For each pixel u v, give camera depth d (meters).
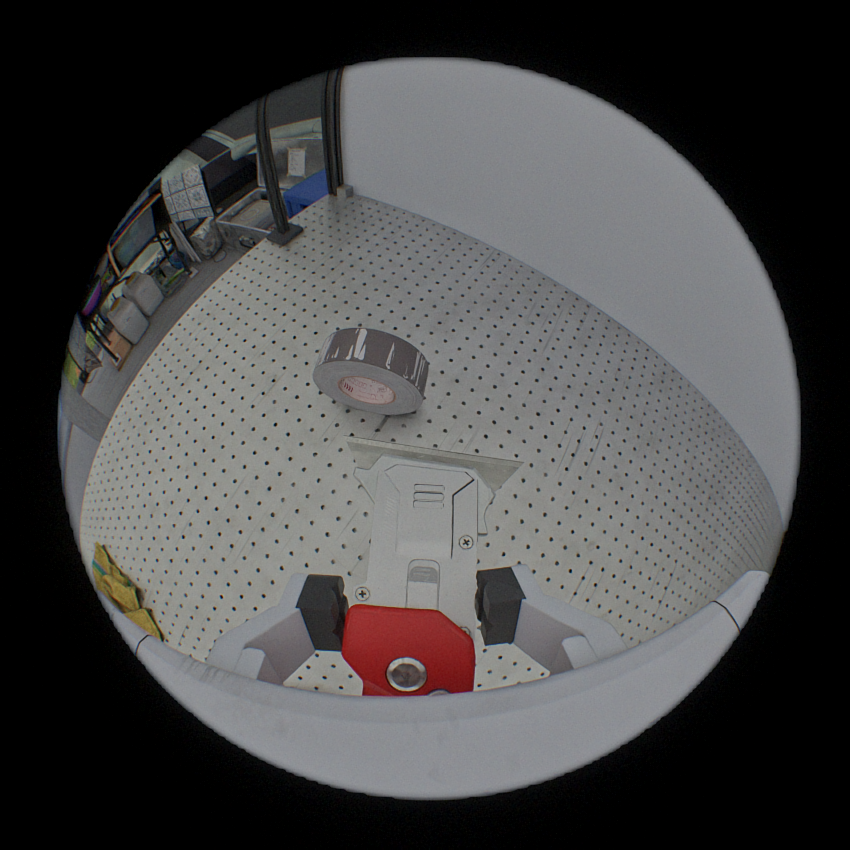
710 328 0.402
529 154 0.362
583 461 0.449
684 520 0.430
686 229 0.297
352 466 0.419
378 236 0.568
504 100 0.276
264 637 0.057
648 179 0.272
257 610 0.341
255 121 0.256
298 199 0.962
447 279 0.539
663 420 0.489
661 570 0.399
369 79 0.284
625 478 0.446
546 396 0.478
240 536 0.372
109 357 1.294
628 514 0.427
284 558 0.371
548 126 0.292
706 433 0.494
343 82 0.293
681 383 0.524
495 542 0.402
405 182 0.535
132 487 0.369
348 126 0.434
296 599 0.071
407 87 0.302
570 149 0.313
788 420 0.316
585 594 0.384
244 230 1.393
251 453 0.411
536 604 0.069
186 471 0.390
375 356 0.323
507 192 0.454
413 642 0.070
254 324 0.480
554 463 0.444
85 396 1.182
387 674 0.065
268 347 0.467
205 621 0.321
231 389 0.439
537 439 0.454
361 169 0.544
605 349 0.524
